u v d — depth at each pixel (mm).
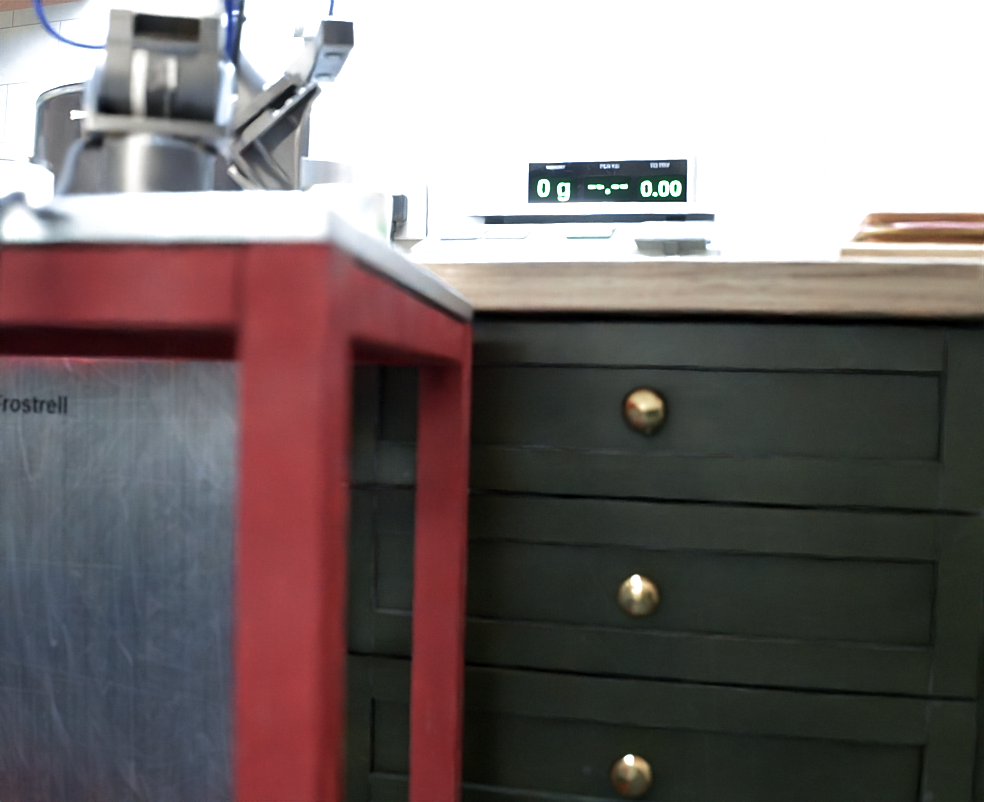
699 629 742
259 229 350
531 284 724
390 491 791
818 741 721
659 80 1290
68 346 723
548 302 721
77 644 813
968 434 690
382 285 439
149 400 797
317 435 348
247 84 830
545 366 770
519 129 1334
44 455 821
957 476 692
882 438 712
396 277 461
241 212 351
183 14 551
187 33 574
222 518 781
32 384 824
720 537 731
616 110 1304
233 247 354
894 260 665
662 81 1289
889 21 1222
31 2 1532
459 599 694
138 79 538
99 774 808
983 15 1194
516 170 1335
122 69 535
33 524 823
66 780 816
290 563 349
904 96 1218
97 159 1048
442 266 739
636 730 752
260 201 350
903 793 706
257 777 351
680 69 1284
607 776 757
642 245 854
